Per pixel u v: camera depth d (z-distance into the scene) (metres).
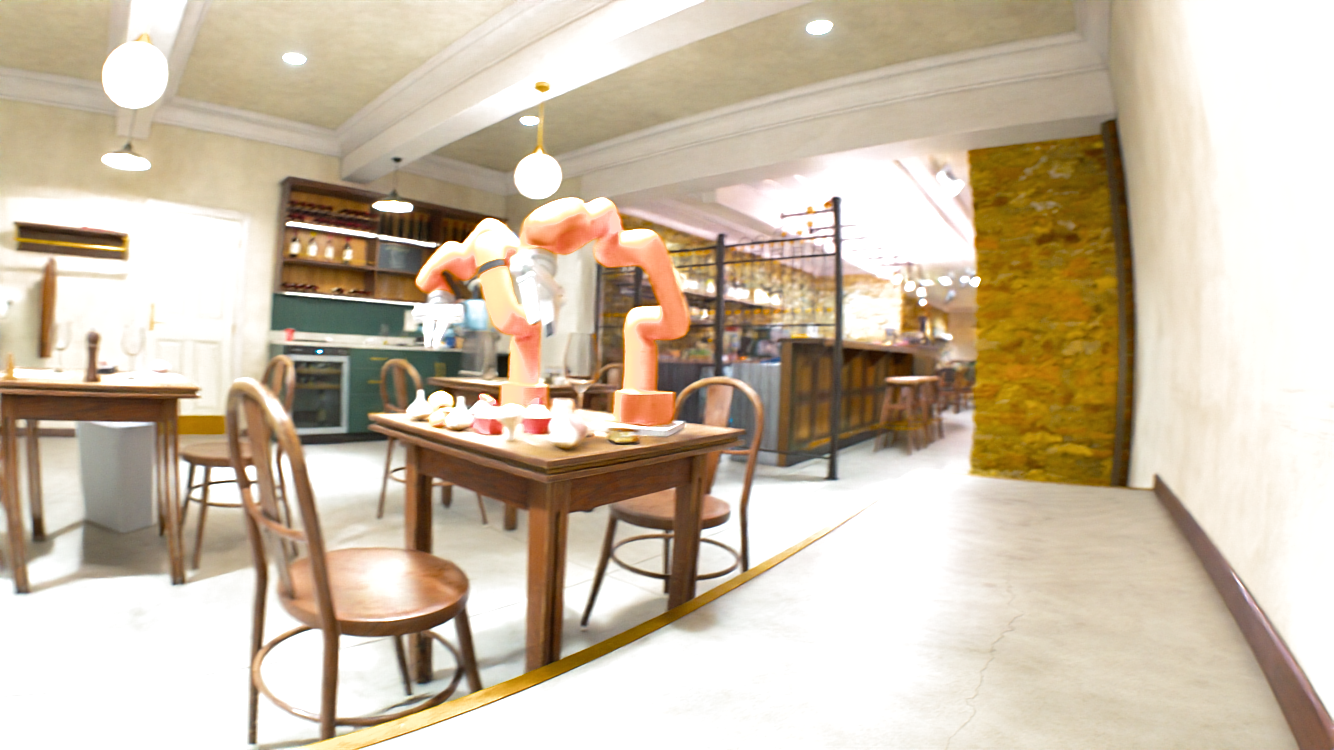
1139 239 2.339
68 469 3.013
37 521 1.855
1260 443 0.714
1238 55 0.684
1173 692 0.545
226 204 4.955
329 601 0.840
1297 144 0.503
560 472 1.011
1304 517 0.475
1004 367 3.454
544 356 6.520
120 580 1.719
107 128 4.148
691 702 0.823
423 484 1.469
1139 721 0.516
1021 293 3.383
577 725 0.763
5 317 3.591
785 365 4.643
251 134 5.077
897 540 1.592
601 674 0.919
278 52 3.849
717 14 2.596
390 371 5.510
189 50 3.639
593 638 1.769
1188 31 0.978
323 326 5.631
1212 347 1.107
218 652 1.411
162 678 1.208
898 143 3.778
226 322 4.975
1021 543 1.421
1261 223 0.713
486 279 1.482
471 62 3.912
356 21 3.503
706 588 2.195
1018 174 3.392
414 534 1.432
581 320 6.226
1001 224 3.492
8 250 3.600
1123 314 2.668
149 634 1.412
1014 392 3.385
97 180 4.120
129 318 4.353
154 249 4.506
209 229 4.856
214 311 4.902
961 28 2.963
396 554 1.255
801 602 1.200
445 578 1.139
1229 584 0.738
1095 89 2.664
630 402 1.381
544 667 0.935
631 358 1.412
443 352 5.920
